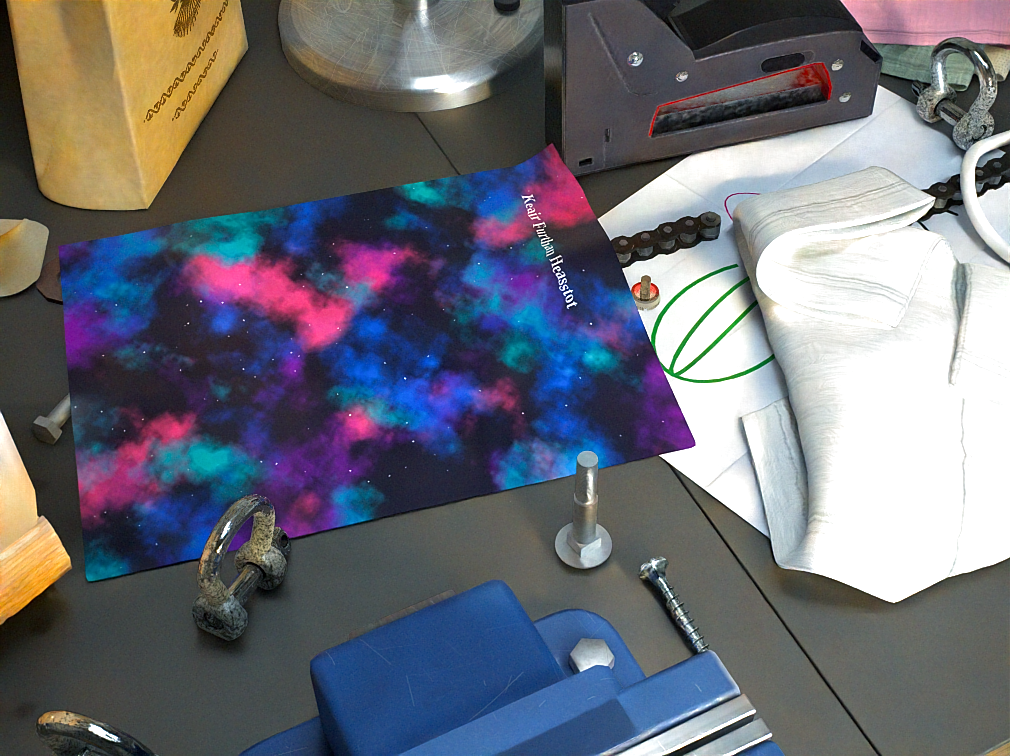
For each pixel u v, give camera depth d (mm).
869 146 807
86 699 584
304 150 811
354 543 633
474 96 835
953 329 690
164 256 744
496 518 642
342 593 616
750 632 602
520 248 751
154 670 592
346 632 604
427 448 666
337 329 717
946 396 661
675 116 792
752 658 594
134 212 778
